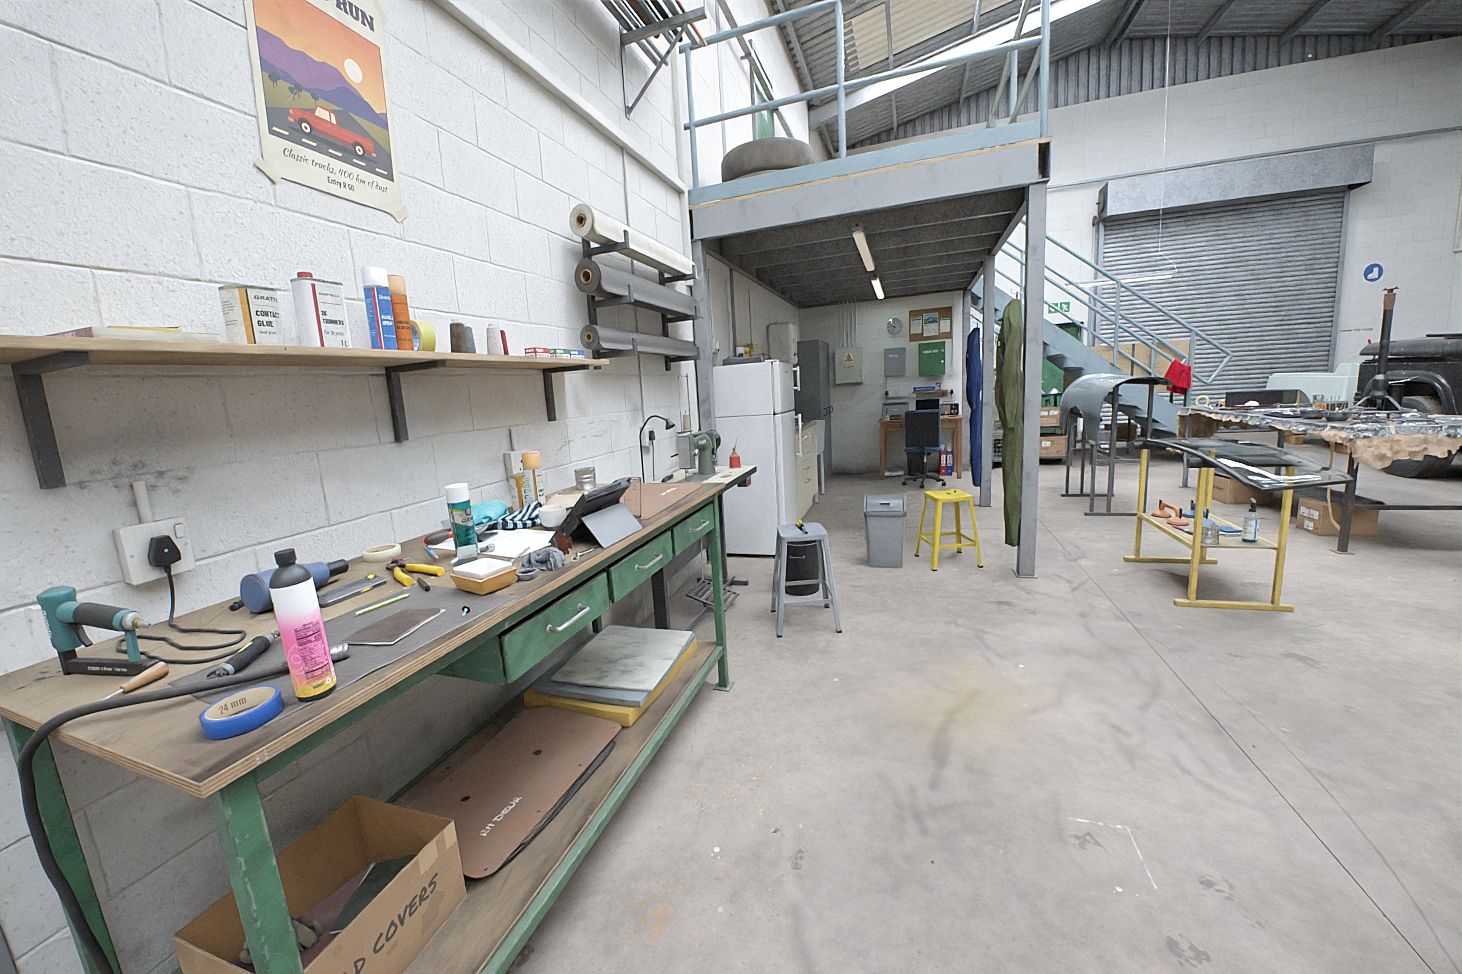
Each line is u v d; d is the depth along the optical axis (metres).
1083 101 9.558
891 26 7.550
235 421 1.304
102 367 1.072
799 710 2.319
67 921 0.977
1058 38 8.886
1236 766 1.785
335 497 1.542
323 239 1.505
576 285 2.588
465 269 2.007
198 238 1.227
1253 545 2.869
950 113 10.329
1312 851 1.445
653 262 3.187
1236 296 9.185
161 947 1.145
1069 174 9.774
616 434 3.053
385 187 1.685
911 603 3.330
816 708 2.325
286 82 1.400
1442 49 7.810
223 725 0.698
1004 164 3.230
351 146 1.576
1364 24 7.920
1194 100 8.977
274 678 0.862
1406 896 1.289
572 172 2.647
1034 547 3.553
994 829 1.630
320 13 1.478
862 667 2.630
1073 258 9.976
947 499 3.811
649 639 2.396
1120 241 9.621
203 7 1.223
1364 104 8.240
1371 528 3.804
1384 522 4.099
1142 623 2.837
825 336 7.983
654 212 3.506
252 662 0.924
